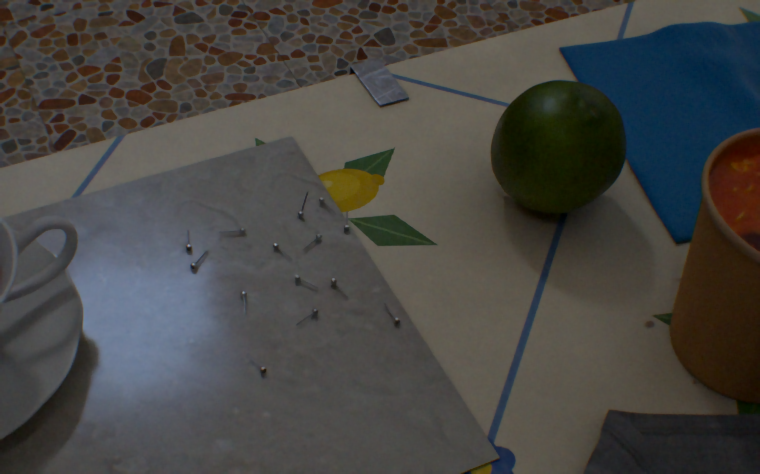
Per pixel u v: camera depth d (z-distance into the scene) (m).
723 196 0.512
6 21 1.960
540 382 0.554
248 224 0.615
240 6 2.022
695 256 0.527
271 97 0.691
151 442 0.517
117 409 0.528
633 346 0.572
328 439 0.524
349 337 0.565
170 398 0.534
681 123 0.693
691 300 0.538
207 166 0.644
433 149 0.666
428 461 0.518
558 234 0.624
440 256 0.608
